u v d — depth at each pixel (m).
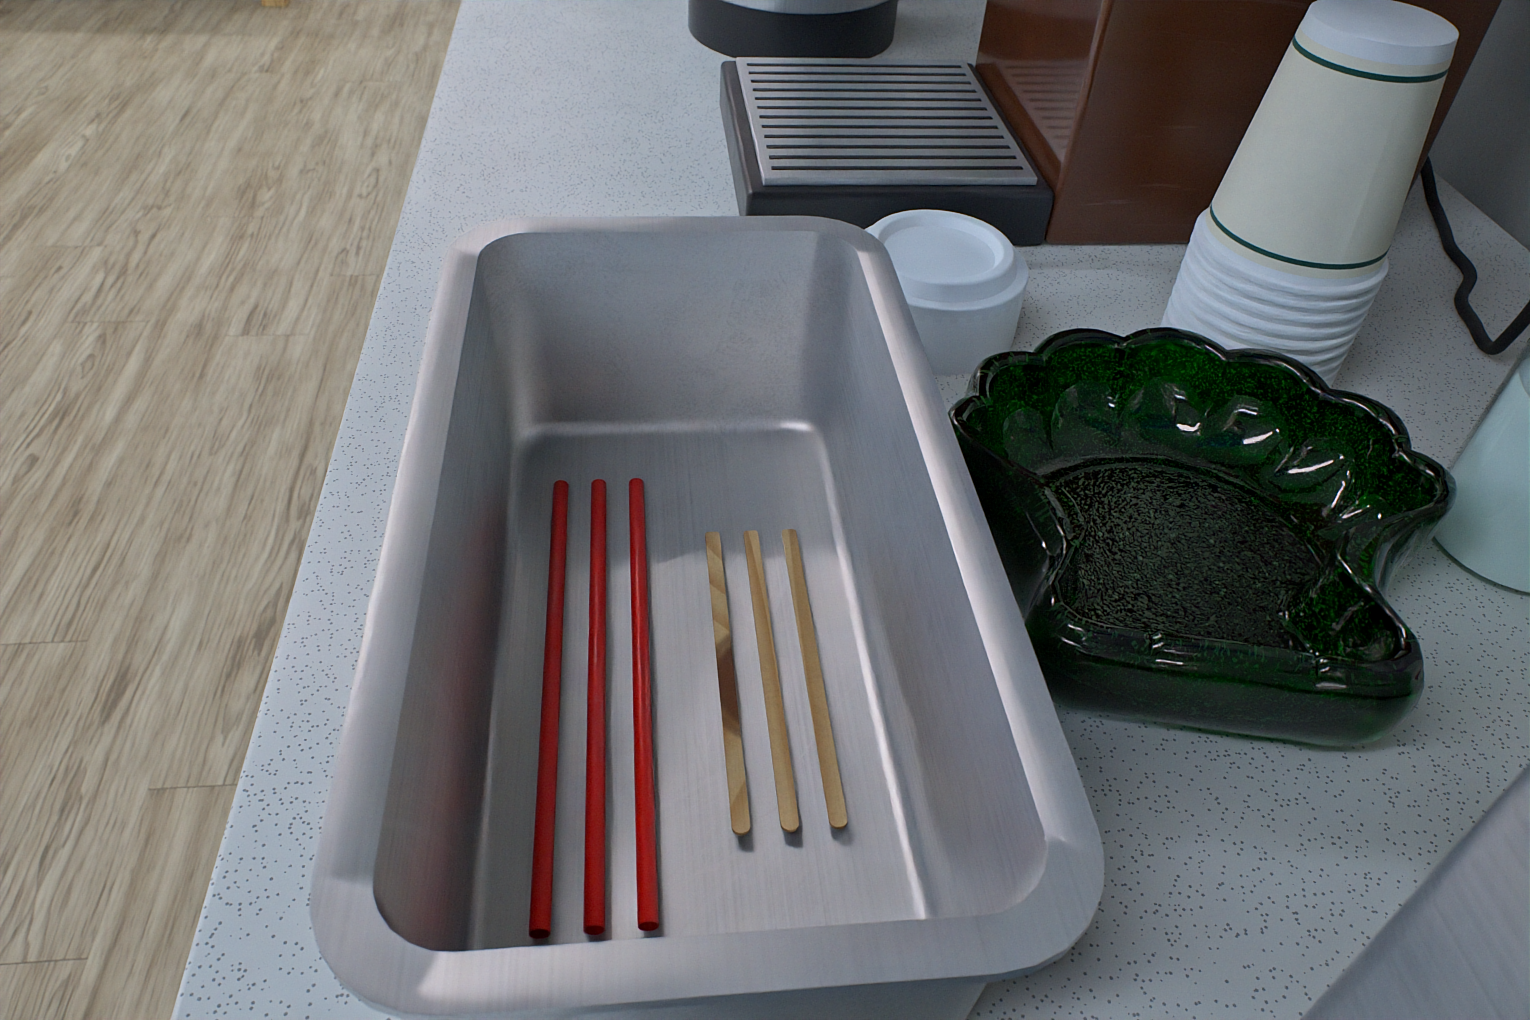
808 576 0.449
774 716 0.391
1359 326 0.535
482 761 0.372
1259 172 0.495
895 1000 0.266
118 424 1.890
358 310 2.180
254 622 1.582
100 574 1.635
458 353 0.383
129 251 2.301
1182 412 0.499
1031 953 0.233
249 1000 0.316
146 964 1.216
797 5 0.820
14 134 2.667
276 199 2.493
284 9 3.362
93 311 2.134
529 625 0.423
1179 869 0.361
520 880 0.346
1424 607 0.454
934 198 0.632
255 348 2.070
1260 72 0.600
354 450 0.495
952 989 0.265
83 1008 1.179
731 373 0.500
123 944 1.231
